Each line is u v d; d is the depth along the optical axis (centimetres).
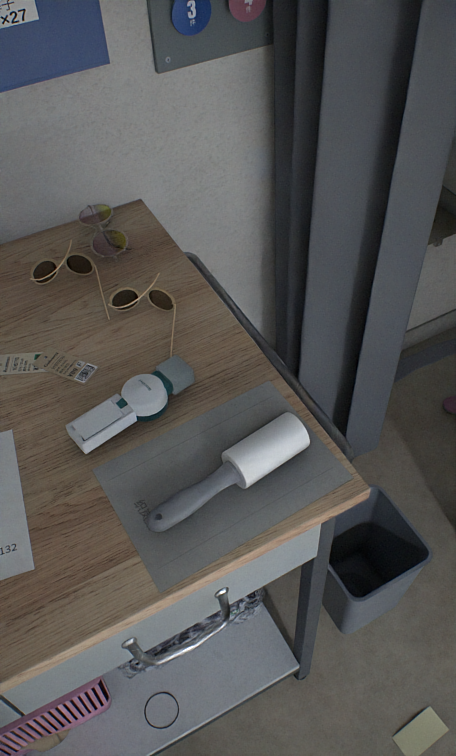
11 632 68.7
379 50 93.9
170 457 82.7
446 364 202.9
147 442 84.3
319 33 96.9
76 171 110.9
